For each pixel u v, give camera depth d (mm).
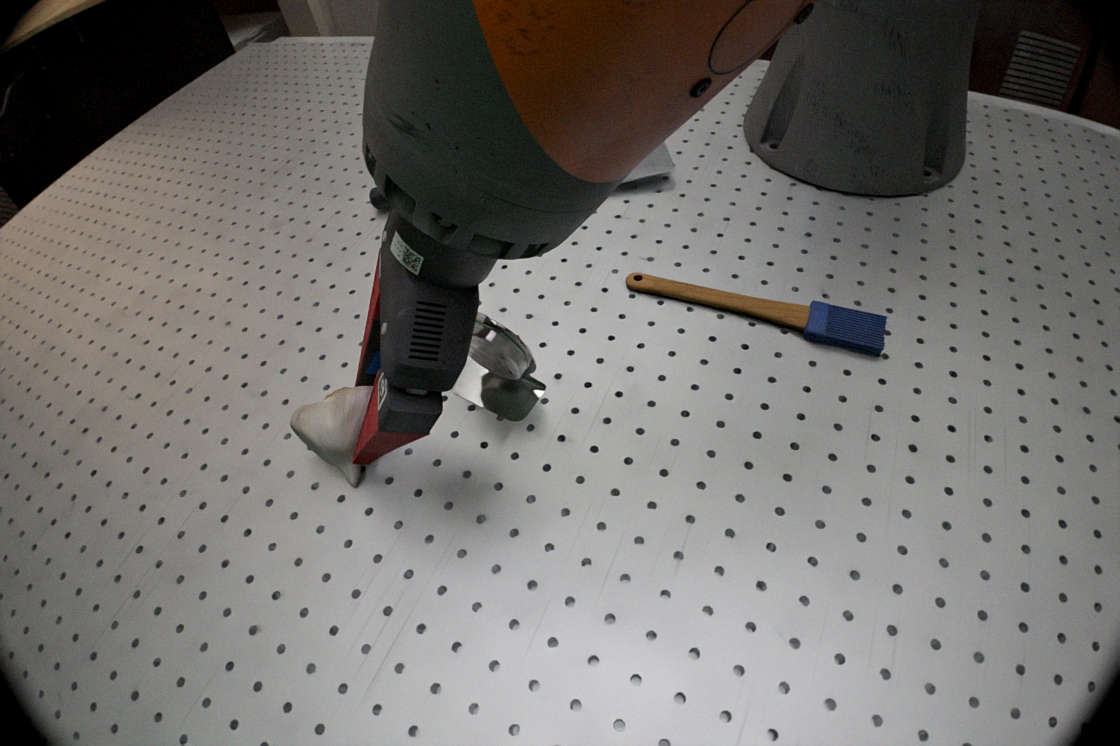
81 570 367
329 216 605
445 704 296
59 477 423
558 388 422
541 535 352
